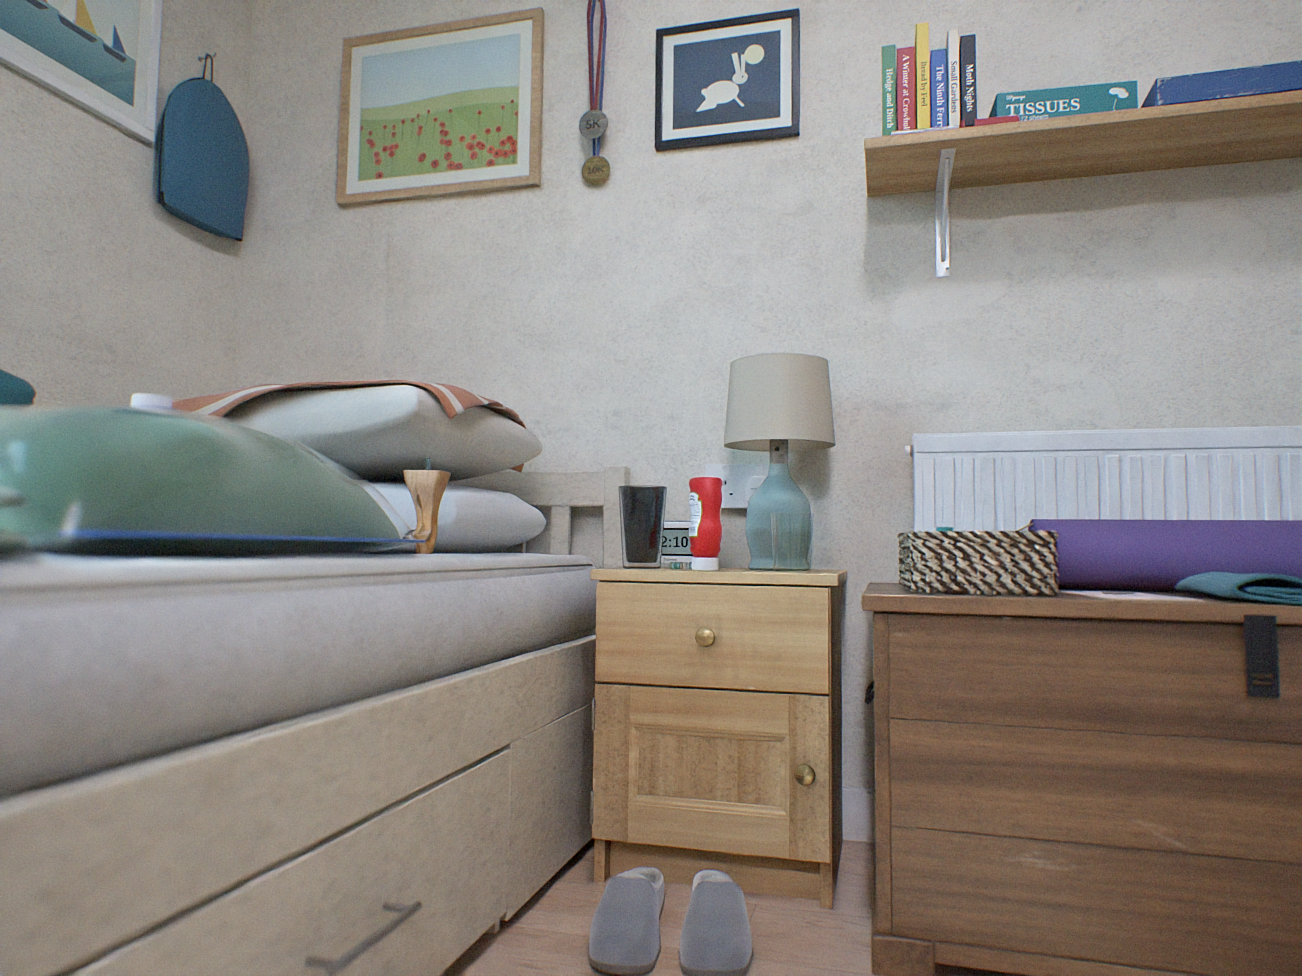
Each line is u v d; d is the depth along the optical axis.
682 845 1.380
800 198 1.787
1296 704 1.036
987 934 1.102
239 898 0.722
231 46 2.117
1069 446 1.539
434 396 1.385
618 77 1.915
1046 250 1.655
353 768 0.880
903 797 1.141
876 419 1.711
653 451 1.825
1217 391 1.561
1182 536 1.310
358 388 1.390
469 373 1.951
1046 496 1.542
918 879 1.128
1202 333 1.574
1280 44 1.580
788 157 1.800
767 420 1.524
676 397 1.821
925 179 1.663
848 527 1.708
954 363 1.682
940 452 1.598
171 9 1.941
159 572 0.709
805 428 1.521
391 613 0.990
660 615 1.419
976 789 1.119
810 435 1.522
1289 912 1.021
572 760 1.487
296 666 0.826
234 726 0.768
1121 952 1.062
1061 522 1.378
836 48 1.793
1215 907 1.041
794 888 1.378
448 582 1.155
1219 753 1.052
